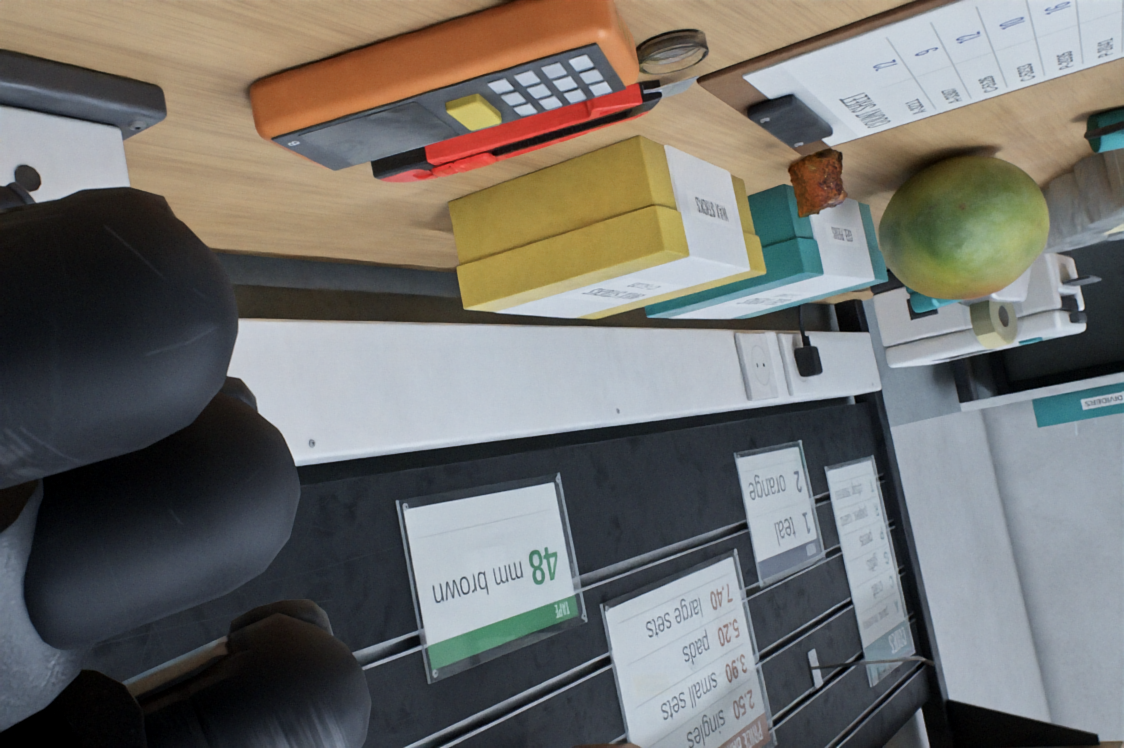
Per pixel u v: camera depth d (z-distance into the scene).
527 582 0.957
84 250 0.059
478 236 0.754
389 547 0.826
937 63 0.650
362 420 0.788
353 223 0.776
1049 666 2.652
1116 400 2.212
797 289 0.988
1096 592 2.592
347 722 0.088
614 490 1.110
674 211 0.714
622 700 1.044
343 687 0.088
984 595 2.383
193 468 0.076
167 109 0.515
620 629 1.064
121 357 0.059
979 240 0.864
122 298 0.059
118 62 0.457
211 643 0.091
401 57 0.477
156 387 0.061
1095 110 0.863
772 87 0.636
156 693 0.085
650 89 0.599
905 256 0.914
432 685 0.833
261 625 0.091
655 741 1.075
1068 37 0.648
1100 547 2.584
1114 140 0.863
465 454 0.999
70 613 0.074
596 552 1.059
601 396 1.070
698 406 1.242
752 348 1.380
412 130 0.518
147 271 0.060
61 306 0.057
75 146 0.458
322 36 0.469
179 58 0.464
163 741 0.082
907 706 1.695
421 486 0.870
